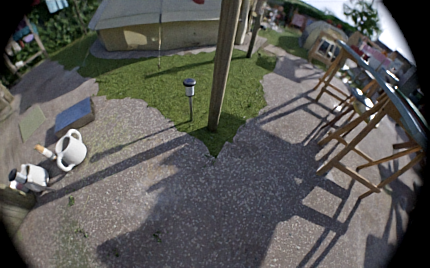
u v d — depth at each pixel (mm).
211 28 1831
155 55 1760
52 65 1829
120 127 1010
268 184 838
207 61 1702
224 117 1137
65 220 566
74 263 438
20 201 441
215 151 952
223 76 647
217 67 612
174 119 1088
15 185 514
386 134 1318
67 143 762
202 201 760
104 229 597
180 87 1331
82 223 586
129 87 1307
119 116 1074
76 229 556
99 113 1082
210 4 1571
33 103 1144
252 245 627
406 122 251
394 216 613
